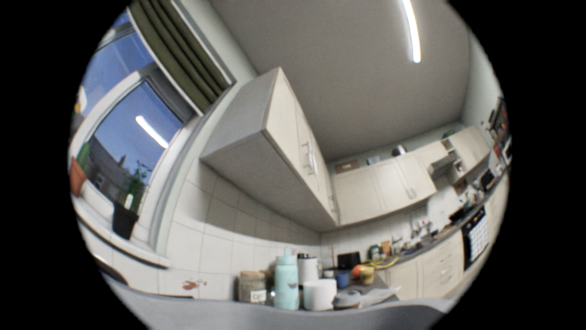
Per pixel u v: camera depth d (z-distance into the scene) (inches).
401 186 52.55
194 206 14.71
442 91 41.29
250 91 26.41
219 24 27.38
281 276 14.68
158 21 7.12
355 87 53.12
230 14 27.62
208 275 11.54
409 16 17.65
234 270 15.85
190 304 2.71
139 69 9.86
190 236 12.33
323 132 74.96
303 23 33.17
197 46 19.01
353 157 89.07
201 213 15.36
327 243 63.71
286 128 21.51
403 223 50.12
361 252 52.72
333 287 13.08
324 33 35.87
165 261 6.98
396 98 54.15
